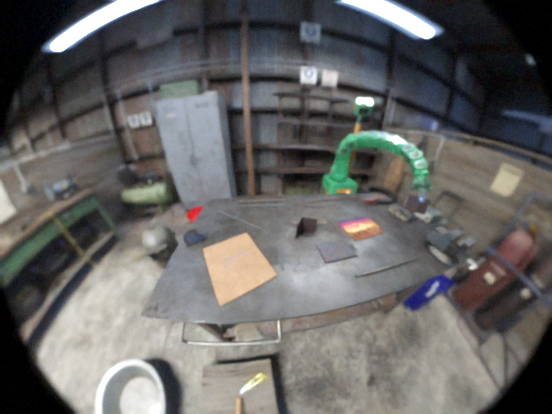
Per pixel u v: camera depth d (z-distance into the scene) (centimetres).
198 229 67.4
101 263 114.5
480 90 179.1
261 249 57.6
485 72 148.1
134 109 167.5
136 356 56.4
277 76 169.4
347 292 41.0
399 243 59.6
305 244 60.6
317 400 49.9
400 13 63.7
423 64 156.8
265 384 52.4
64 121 122.3
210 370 55.5
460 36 112.1
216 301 37.8
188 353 67.9
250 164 223.7
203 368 55.8
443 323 73.6
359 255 54.5
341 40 153.2
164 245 72.2
